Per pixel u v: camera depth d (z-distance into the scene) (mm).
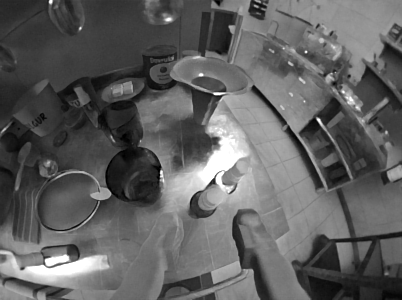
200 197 135
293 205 1055
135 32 266
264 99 1767
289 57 930
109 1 158
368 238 330
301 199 1078
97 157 262
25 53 154
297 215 1007
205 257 187
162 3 112
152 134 289
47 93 230
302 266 683
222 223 212
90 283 153
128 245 192
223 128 301
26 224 176
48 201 127
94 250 182
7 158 256
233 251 190
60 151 268
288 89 1149
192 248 194
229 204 226
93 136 287
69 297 621
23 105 231
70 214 167
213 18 1830
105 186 234
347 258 678
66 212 159
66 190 152
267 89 1472
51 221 135
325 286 496
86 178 181
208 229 207
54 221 140
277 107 1422
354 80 530
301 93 1001
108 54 301
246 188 239
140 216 214
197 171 253
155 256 58
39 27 123
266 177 249
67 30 106
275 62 1145
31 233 169
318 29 532
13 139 243
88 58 284
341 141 829
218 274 824
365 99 495
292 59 909
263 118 1556
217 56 2475
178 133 291
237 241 73
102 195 208
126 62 349
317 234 896
